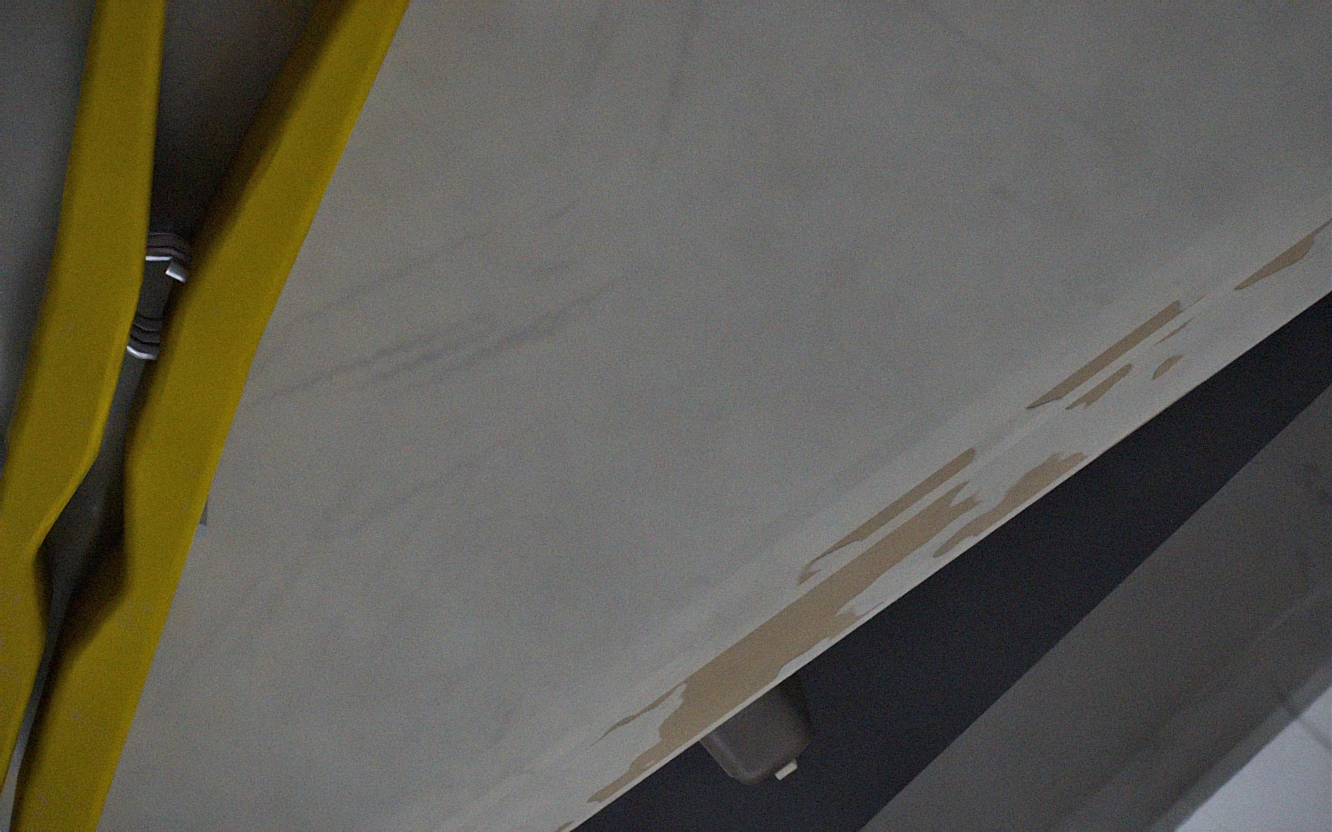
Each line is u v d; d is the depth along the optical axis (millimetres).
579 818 285
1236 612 421
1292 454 436
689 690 276
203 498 251
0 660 253
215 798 270
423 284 258
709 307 260
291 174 243
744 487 265
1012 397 265
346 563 265
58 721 255
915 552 276
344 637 267
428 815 273
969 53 256
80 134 241
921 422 265
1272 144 260
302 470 262
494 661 269
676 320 261
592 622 268
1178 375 274
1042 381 265
